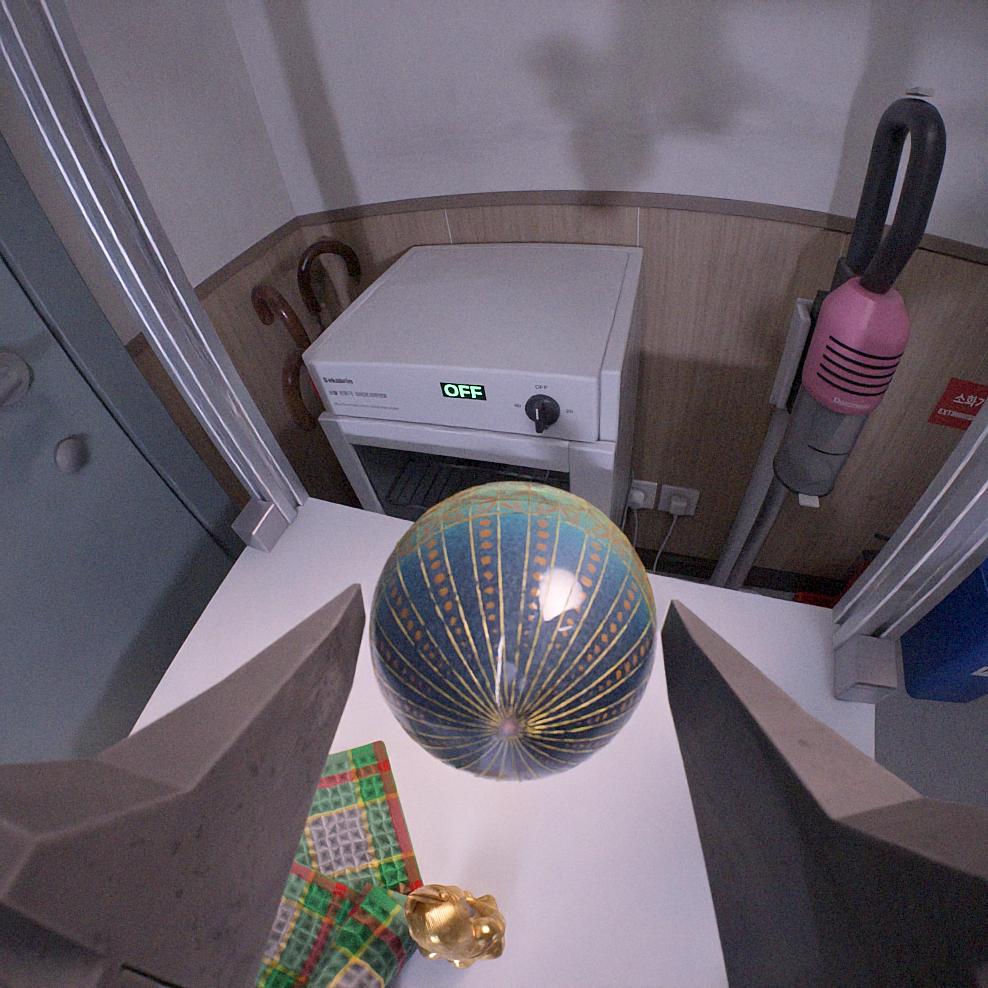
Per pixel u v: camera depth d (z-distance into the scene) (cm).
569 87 49.3
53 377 41.0
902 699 88.6
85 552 48.0
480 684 7.3
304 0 45.4
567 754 7.8
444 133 58.7
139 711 56.5
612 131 52.3
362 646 38.6
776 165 48.0
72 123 18.7
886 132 29.9
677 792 27.8
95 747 49.0
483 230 69.7
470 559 8.8
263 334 75.7
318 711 7.8
